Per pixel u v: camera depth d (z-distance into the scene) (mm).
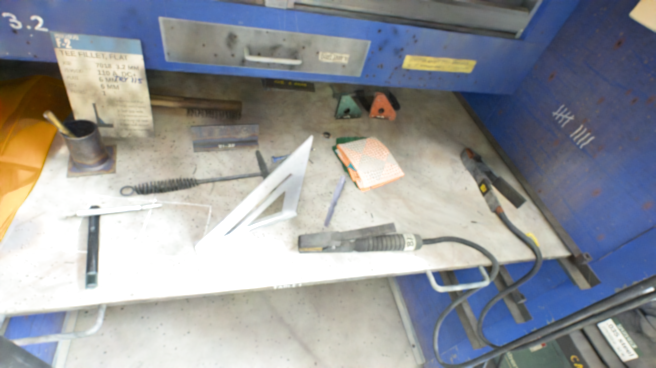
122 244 584
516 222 825
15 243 548
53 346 1176
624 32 694
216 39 671
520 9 786
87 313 1316
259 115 891
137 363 1242
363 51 756
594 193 758
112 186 656
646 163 663
